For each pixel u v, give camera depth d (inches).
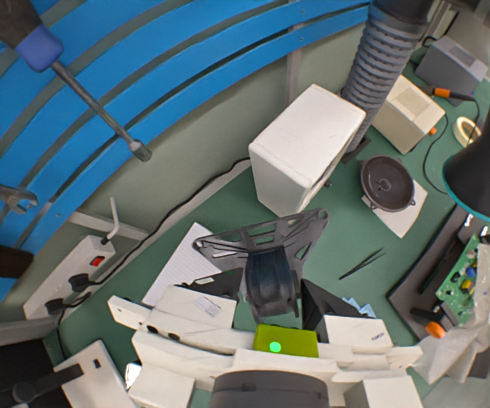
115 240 17.92
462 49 13.11
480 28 19.93
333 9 8.58
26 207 6.85
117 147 8.56
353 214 15.40
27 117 5.85
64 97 5.19
